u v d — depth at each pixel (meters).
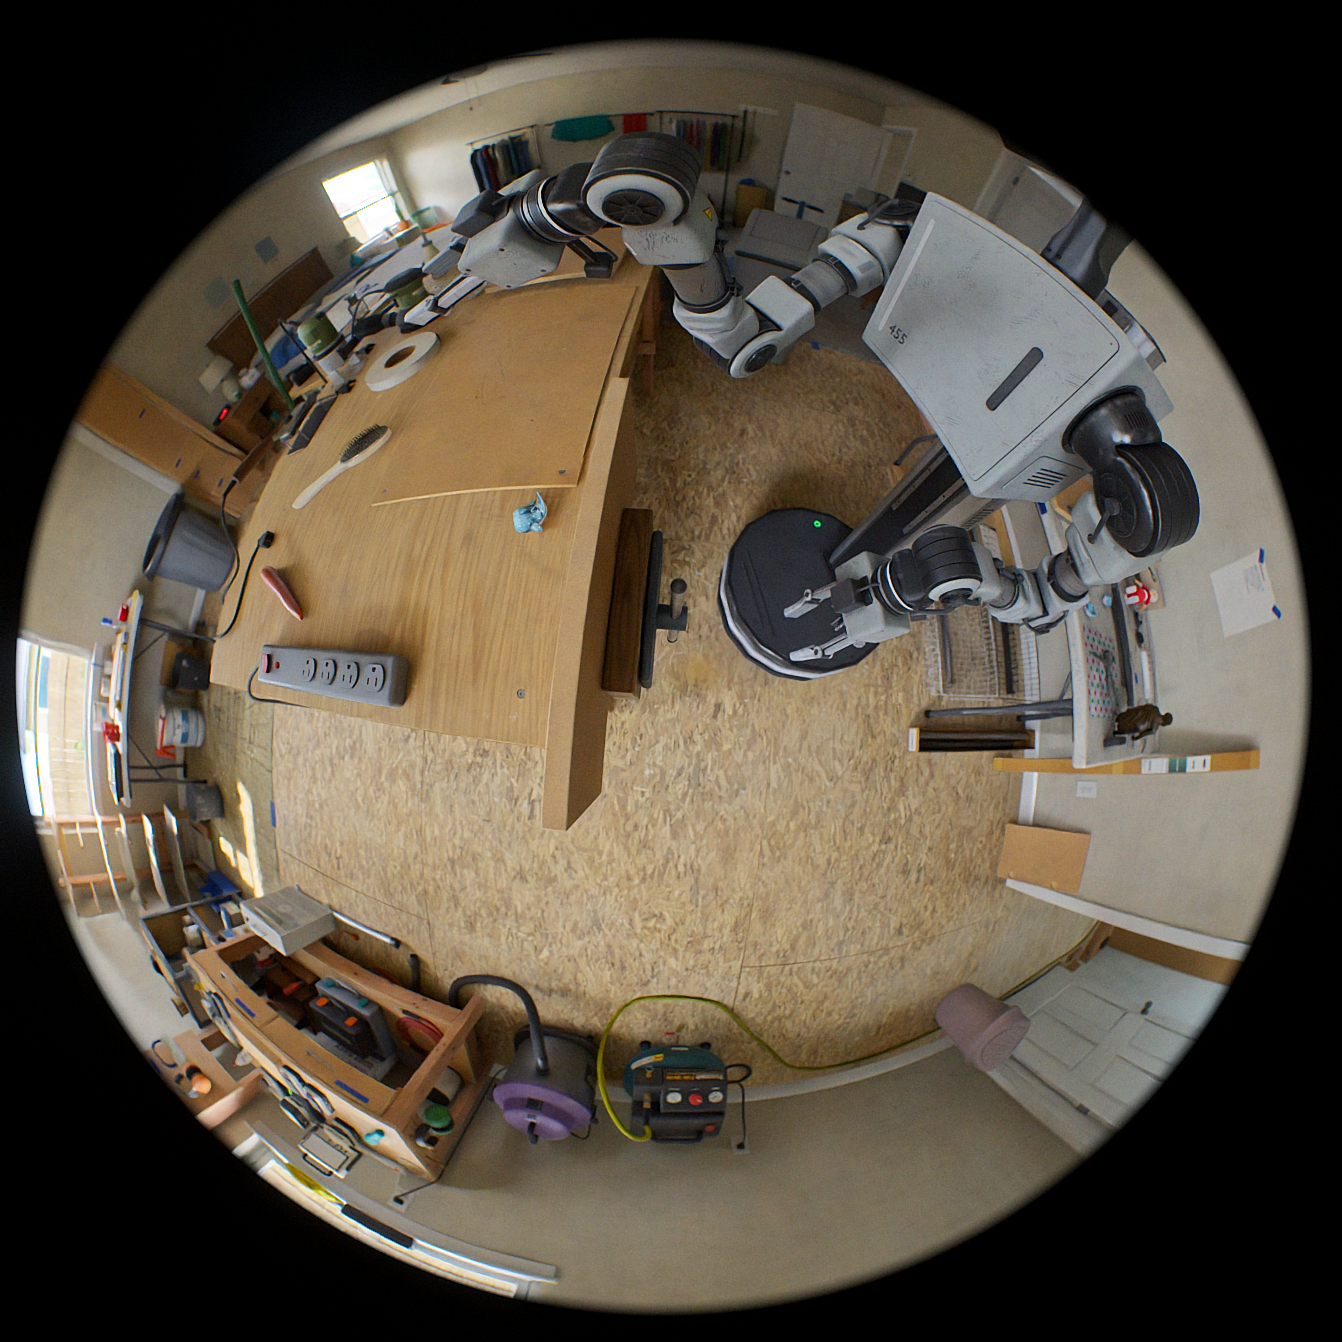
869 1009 1.017
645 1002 1.041
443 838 1.124
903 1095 0.663
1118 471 0.105
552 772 0.243
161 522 0.661
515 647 0.350
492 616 0.354
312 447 0.403
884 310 0.251
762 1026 1.019
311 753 1.151
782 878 1.121
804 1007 1.032
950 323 0.183
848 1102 0.735
